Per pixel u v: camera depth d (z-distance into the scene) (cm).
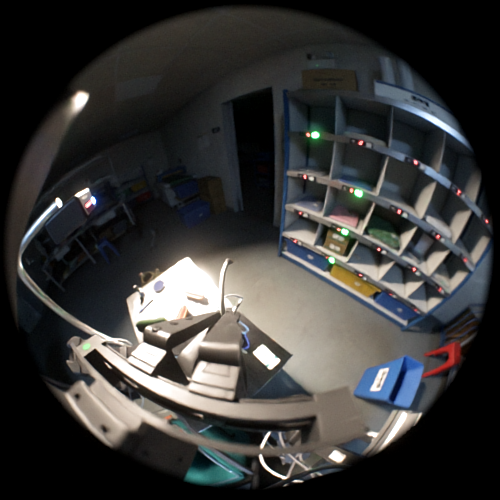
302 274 155.5
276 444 29.2
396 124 38.8
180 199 268.9
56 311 9.2
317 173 92.8
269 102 242.2
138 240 239.2
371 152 72.4
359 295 113.5
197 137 224.1
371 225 84.2
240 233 224.2
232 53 48.6
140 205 417.1
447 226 29.0
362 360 71.7
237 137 566.4
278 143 134.1
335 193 116.4
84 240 265.1
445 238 28.5
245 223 245.4
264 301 135.1
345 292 127.0
